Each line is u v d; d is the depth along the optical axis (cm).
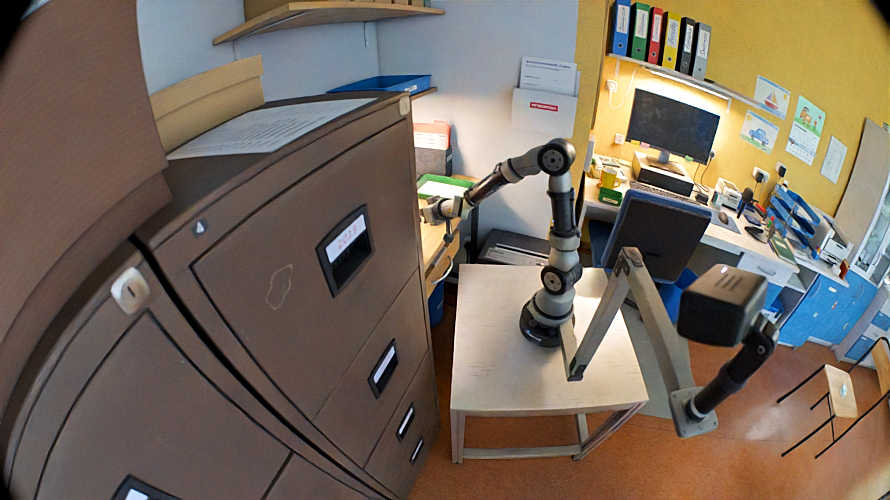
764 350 16.5
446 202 87.7
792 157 111.1
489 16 95.7
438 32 106.3
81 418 8.4
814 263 98.8
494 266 115.2
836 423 76.0
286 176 26.9
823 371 111.7
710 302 19.5
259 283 26.7
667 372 31.8
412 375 77.0
